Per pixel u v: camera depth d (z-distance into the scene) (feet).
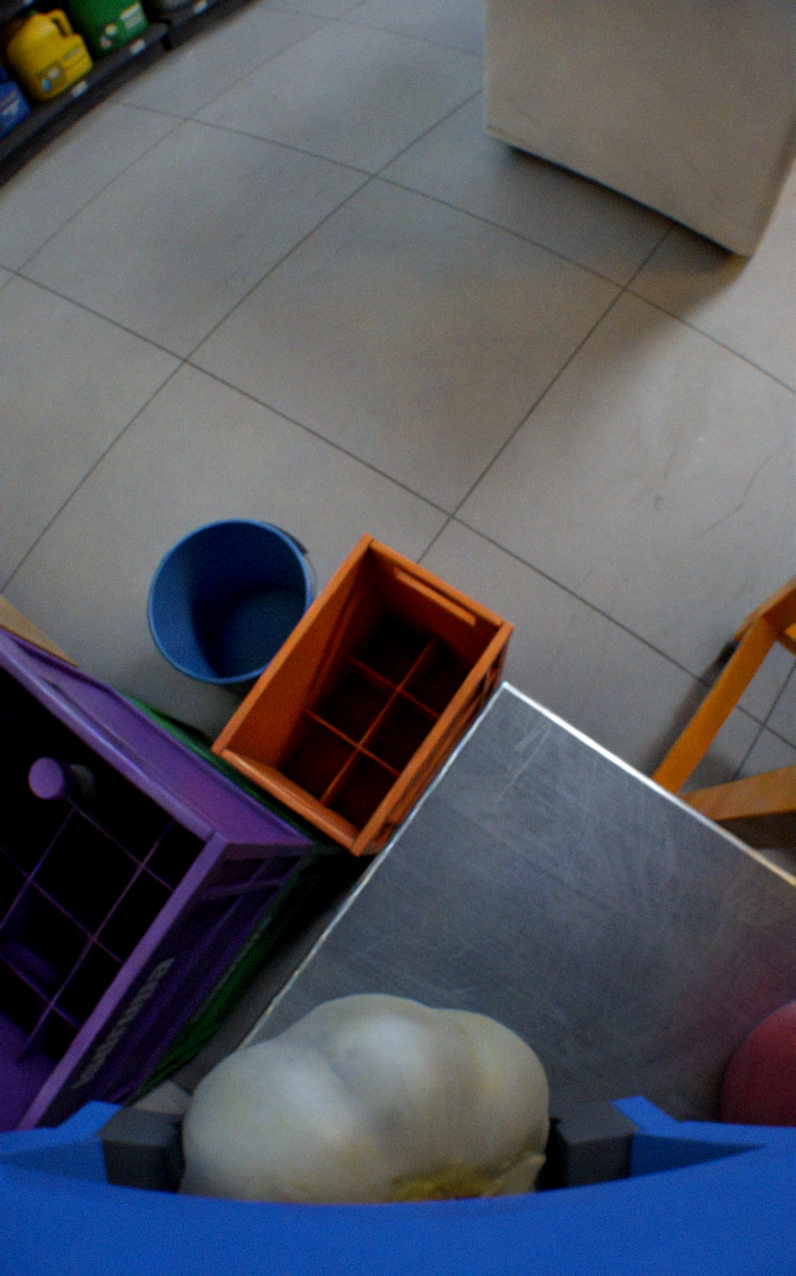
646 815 0.967
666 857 0.952
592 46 3.345
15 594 4.174
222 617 4.038
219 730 3.911
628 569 3.980
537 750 0.996
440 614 3.170
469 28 5.300
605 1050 0.896
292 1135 0.212
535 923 0.944
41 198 5.050
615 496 4.081
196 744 3.375
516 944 0.939
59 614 4.122
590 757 0.990
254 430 4.309
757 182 3.583
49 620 4.118
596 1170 0.251
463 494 4.132
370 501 4.155
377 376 4.345
